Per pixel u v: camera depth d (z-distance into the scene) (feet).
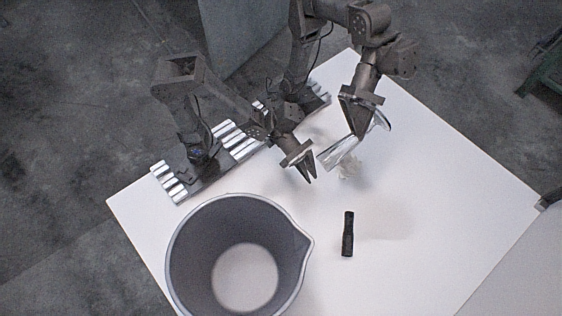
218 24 6.534
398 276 3.172
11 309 5.394
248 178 3.631
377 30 2.117
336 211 3.473
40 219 6.130
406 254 3.275
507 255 3.236
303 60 3.203
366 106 2.290
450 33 8.889
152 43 8.410
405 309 3.032
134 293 5.561
